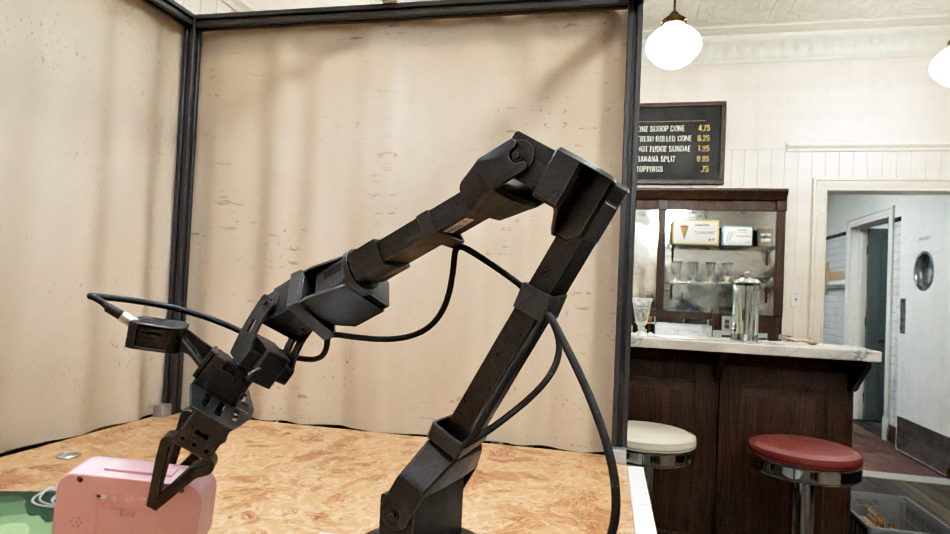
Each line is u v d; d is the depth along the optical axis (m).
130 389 1.325
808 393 2.439
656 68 4.748
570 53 1.287
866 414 6.371
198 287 1.467
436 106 1.352
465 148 1.328
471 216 0.518
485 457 1.171
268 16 1.398
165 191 1.419
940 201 4.575
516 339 0.481
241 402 0.619
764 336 4.188
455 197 0.511
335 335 0.605
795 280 4.468
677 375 2.548
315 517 0.837
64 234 1.161
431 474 0.487
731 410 2.496
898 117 4.352
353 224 1.383
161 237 1.414
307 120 1.414
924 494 3.952
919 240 4.866
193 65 1.433
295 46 1.423
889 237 5.564
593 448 1.246
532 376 1.282
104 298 0.568
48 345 1.142
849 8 4.022
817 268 4.423
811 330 4.413
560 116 1.290
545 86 1.295
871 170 4.380
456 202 0.511
